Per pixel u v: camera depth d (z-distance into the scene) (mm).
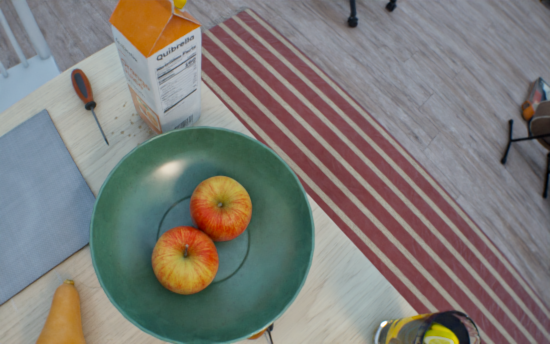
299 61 1512
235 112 1351
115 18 301
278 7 1641
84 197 409
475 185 1432
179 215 423
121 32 301
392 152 1409
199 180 437
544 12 2313
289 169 402
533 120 1382
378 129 1442
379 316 420
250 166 435
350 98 1480
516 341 1164
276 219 423
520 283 1273
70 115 455
